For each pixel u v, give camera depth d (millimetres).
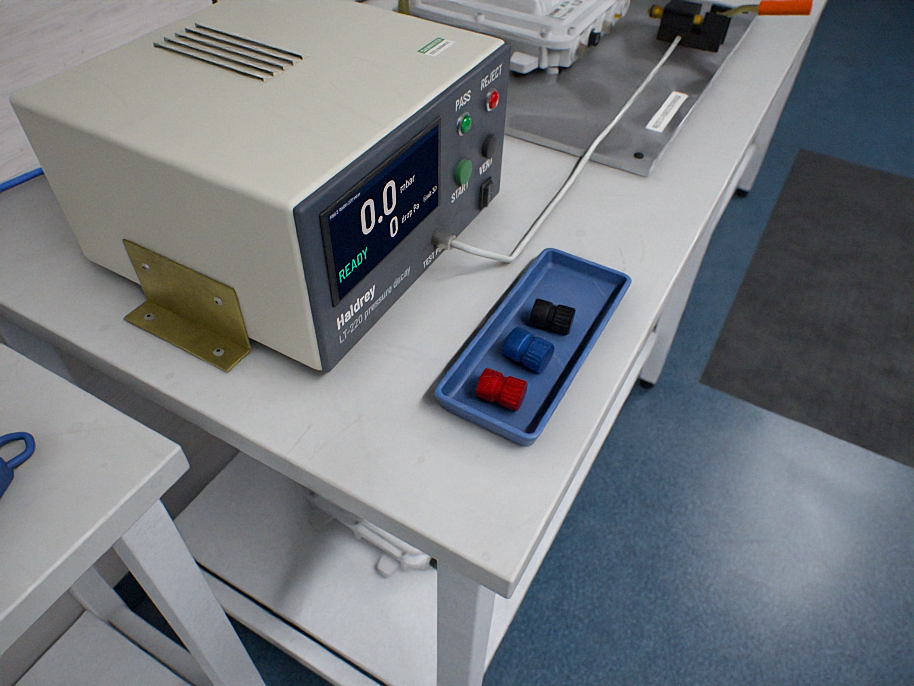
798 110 2658
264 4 641
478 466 495
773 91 915
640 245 679
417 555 1094
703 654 1231
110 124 483
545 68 908
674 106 855
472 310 609
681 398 1643
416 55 573
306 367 558
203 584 662
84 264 640
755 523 1415
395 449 504
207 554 1143
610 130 805
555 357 566
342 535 1172
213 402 531
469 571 458
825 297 1901
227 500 1214
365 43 587
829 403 1637
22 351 766
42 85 521
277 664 1203
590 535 1388
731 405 1631
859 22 3280
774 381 1682
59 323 586
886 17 3329
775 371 1705
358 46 582
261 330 539
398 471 491
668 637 1251
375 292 550
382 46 583
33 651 1079
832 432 1580
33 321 590
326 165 453
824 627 1270
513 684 1189
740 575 1336
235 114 497
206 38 586
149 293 593
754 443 1556
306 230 434
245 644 1225
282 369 556
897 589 1324
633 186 751
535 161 782
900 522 1425
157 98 511
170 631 1238
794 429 1586
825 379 1690
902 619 1284
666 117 835
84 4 759
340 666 1042
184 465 514
